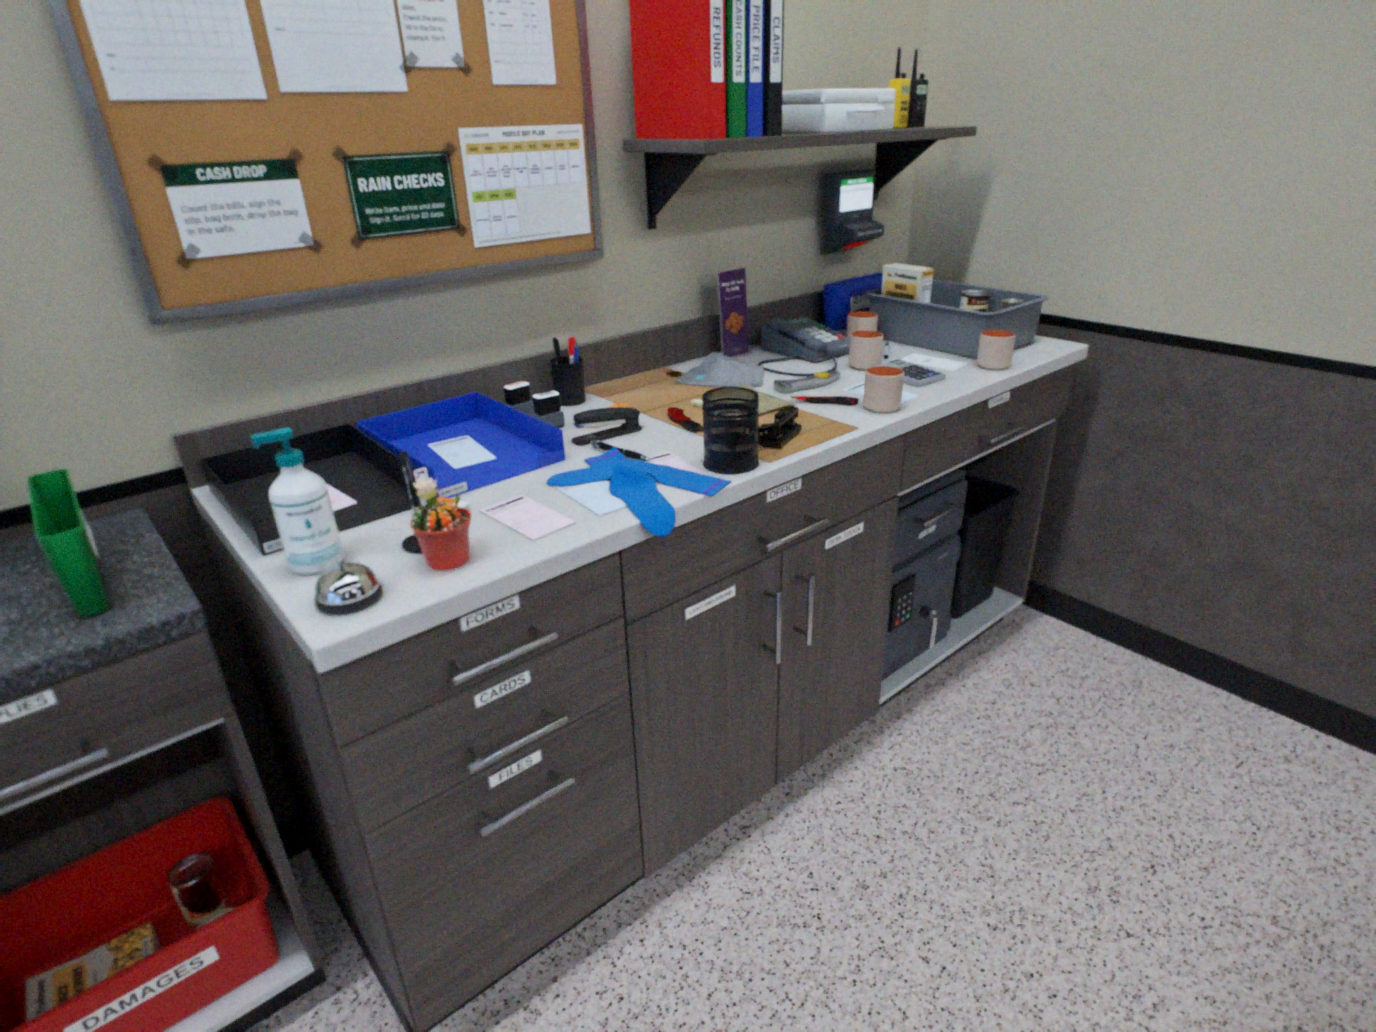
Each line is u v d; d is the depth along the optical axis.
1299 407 1.935
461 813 1.255
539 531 1.239
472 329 1.717
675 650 1.467
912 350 2.125
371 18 1.375
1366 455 1.865
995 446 2.030
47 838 1.463
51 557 1.036
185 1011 1.379
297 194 1.386
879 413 1.691
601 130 1.766
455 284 1.661
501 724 1.250
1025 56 2.163
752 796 1.802
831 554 1.701
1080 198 2.168
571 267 1.826
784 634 1.681
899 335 2.186
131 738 1.125
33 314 1.239
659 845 1.628
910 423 1.690
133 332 1.329
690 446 1.548
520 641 1.223
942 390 1.819
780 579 1.610
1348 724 2.061
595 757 1.417
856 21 2.153
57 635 1.055
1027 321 2.101
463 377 1.691
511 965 1.447
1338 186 1.759
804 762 1.906
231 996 1.421
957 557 2.198
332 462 1.508
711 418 1.393
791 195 2.200
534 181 1.660
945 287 2.334
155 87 1.217
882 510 1.777
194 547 1.492
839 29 2.123
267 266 1.393
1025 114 2.209
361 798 1.125
